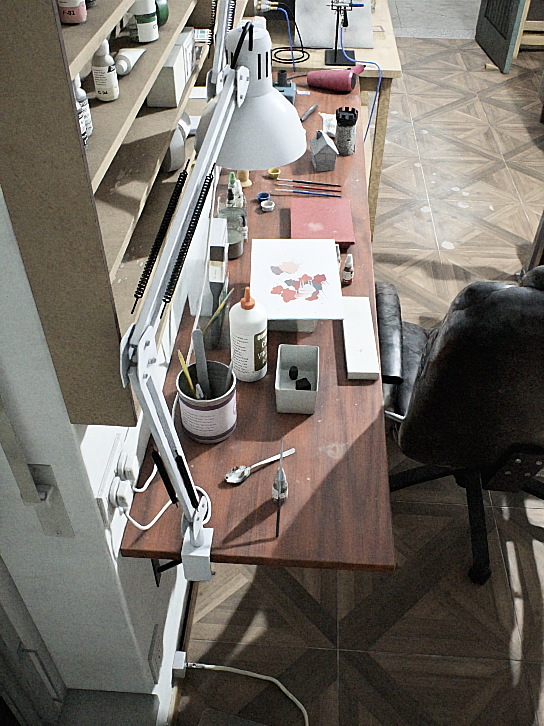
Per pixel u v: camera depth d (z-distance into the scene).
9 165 0.574
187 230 0.723
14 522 0.959
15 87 0.528
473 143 3.975
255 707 1.632
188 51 1.031
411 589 1.864
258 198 1.834
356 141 2.133
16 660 1.094
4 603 1.040
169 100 0.960
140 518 1.086
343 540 1.060
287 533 1.068
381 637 1.763
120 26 0.905
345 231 1.684
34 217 0.607
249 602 1.832
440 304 2.821
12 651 1.076
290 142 0.915
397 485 1.974
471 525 1.869
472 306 1.078
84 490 0.896
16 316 0.696
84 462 0.861
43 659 1.217
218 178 1.951
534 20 5.282
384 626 1.785
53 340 0.707
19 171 0.577
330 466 1.168
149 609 1.294
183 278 1.479
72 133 0.550
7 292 0.675
